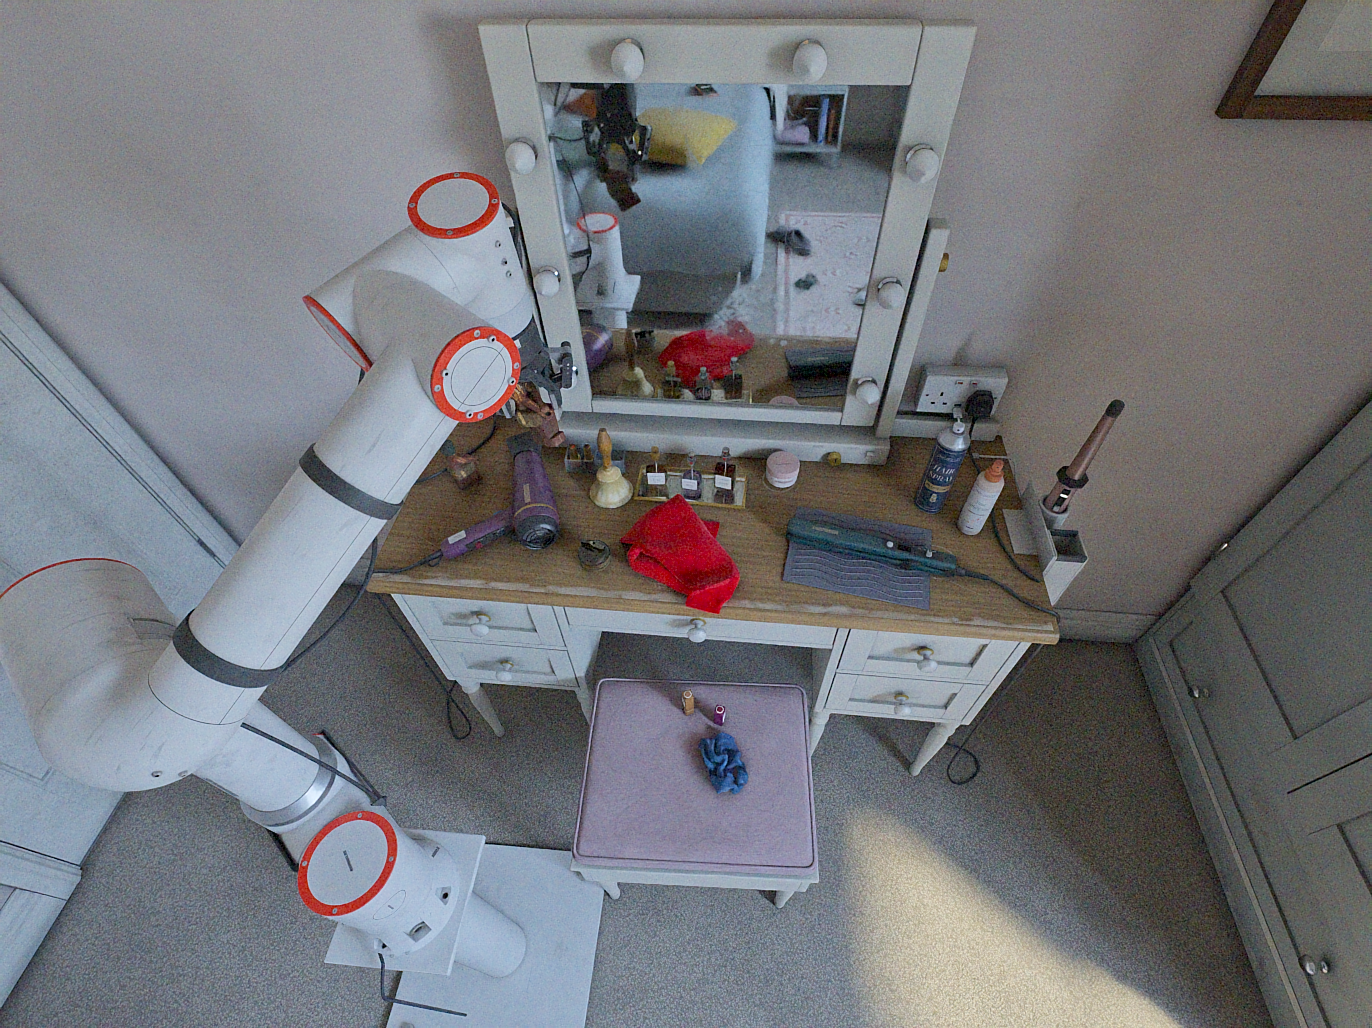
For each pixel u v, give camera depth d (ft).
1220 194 3.145
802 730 4.108
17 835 4.605
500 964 4.253
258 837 5.184
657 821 3.778
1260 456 4.330
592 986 4.518
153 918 4.841
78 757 1.601
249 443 5.269
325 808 2.783
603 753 4.034
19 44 3.178
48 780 4.800
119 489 5.196
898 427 4.293
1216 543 5.013
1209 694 5.096
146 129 3.430
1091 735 5.550
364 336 1.747
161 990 4.560
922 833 5.092
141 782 1.649
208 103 3.299
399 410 1.631
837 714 5.719
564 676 4.492
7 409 4.374
